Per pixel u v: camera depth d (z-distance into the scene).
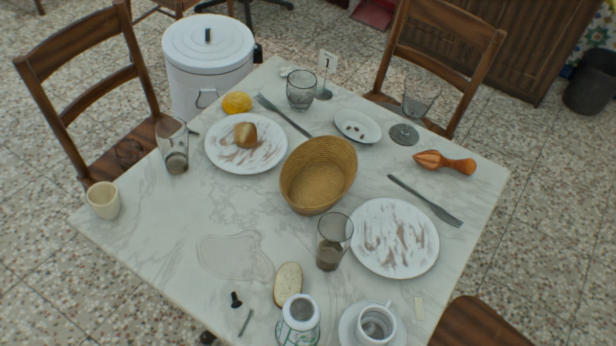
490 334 1.159
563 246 1.899
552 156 2.228
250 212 0.979
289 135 1.132
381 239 0.958
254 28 2.676
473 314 1.189
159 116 1.536
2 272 1.615
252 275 0.888
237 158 1.063
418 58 1.572
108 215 0.912
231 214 0.972
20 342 1.474
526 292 1.750
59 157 1.956
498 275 1.785
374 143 1.141
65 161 1.946
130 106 2.185
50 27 2.511
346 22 2.802
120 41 2.489
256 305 0.851
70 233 1.735
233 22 1.653
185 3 2.044
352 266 0.920
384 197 1.037
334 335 0.828
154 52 2.456
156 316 1.566
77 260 1.669
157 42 2.512
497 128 2.319
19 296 1.567
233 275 0.884
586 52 2.352
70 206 1.809
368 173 1.078
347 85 2.426
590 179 2.153
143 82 1.435
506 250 1.861
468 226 1.007
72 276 1.629
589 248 1.904
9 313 1.528
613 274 1.835
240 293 0.863
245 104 1.147
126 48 2.456
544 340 1.636
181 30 1.588
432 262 0.920
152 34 2.553
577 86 2.375
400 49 1.586
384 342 0.768
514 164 2.171
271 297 0.863
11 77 2.238
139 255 0.893
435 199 1.046
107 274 1.645
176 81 1.568
